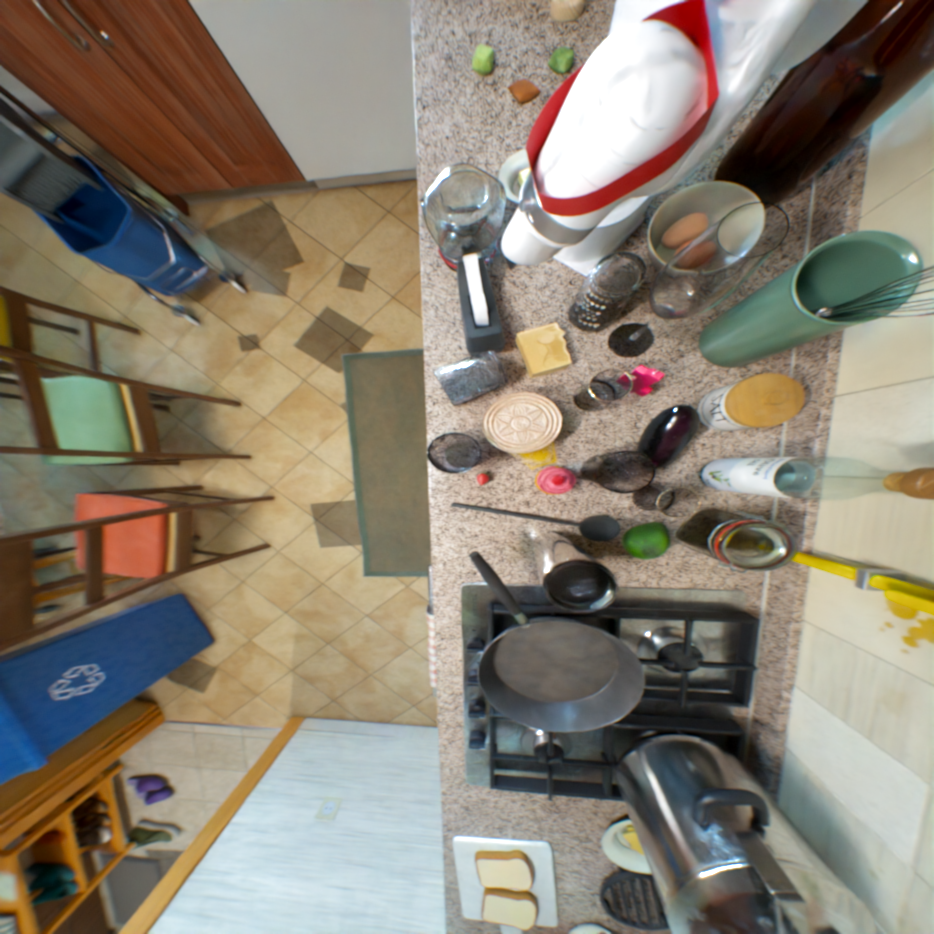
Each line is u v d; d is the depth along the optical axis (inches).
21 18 30.61
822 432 16.60
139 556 44.56
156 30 31.57
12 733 38.91
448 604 22.25
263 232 53.93
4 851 57.32
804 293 15.22
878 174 14.37
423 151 18.34
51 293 59.39
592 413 19.46
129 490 49.46
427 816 48.41
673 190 17.38
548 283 18.67
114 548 44.70
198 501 62.53
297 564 62.32
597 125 7.07
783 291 12.78
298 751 59.71
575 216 9.31
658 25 6.22
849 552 15.66
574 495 20.29
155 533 43.66
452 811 24.71
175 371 59.12
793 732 18.68
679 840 15.08
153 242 43.49
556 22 16.83
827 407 16.41
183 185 48.90
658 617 19.37
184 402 59.82
